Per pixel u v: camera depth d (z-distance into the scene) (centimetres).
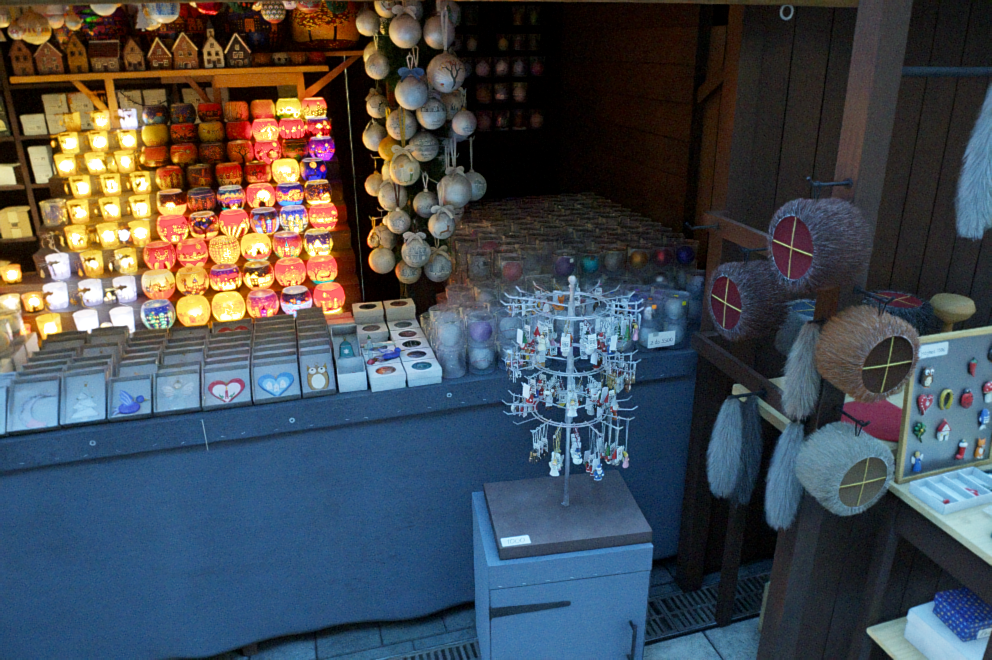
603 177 342.8
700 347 213.9
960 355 166.4
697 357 234.5
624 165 319.7
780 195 214.5
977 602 171.6
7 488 188.1
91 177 285.6
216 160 297.8
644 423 239.7
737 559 231.2
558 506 206.3
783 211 151.8
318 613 230.8
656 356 229.9
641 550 195.0
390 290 508.3
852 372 148.3
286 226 281.0
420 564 233.2
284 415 201.6
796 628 191.6
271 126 310.5
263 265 260.6
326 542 222.4
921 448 169.8
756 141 205.9
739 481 191.8
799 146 210.4
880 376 150.7
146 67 289.2
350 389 208.7
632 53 300.1
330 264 266.8
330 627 243.4
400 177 226.2
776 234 154.9
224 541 211.5
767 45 196.4
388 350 221.4
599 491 213.0
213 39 289.2
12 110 385.9
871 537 190.7
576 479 219.0
